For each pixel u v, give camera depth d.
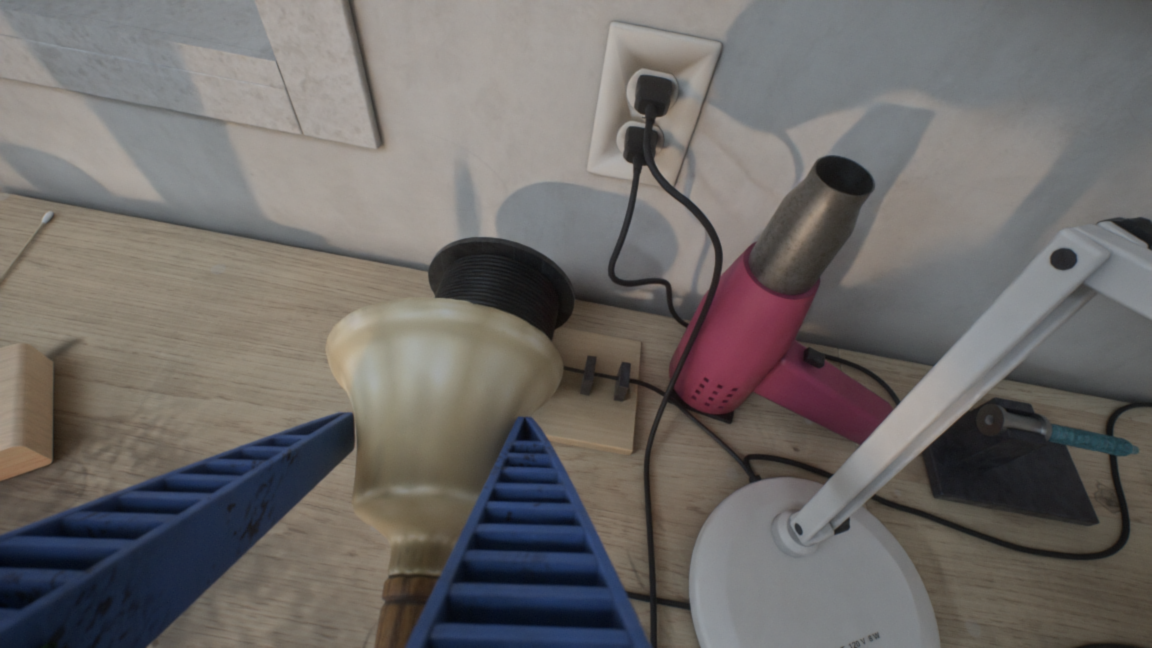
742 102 0.343
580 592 0.079
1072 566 0.427
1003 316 0.201
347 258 0.518
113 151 0.460
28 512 0.358
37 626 0.073
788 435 0.465
